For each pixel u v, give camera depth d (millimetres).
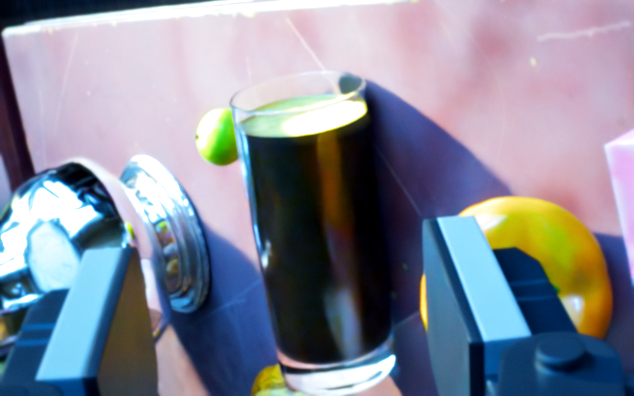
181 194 676
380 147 510
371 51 493
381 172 515
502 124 441
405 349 545
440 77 462
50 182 644
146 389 135
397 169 505
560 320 117
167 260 682
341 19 503
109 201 635
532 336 104
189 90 636
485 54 436
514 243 396
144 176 700
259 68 570
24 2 1069
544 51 410
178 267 688
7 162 892
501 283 118
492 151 451
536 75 417
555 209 401
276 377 635
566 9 394
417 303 525
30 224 630
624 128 390
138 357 132
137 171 707
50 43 780
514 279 128
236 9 571
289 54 544
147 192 692
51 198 634
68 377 105
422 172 491
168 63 646
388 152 506
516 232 397
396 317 543
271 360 660
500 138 445
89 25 718
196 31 609
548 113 419
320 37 520
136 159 710
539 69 415
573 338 100
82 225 625
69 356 110
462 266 123
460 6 438
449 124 467
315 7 515
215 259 676
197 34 609
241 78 587
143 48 666
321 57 524
